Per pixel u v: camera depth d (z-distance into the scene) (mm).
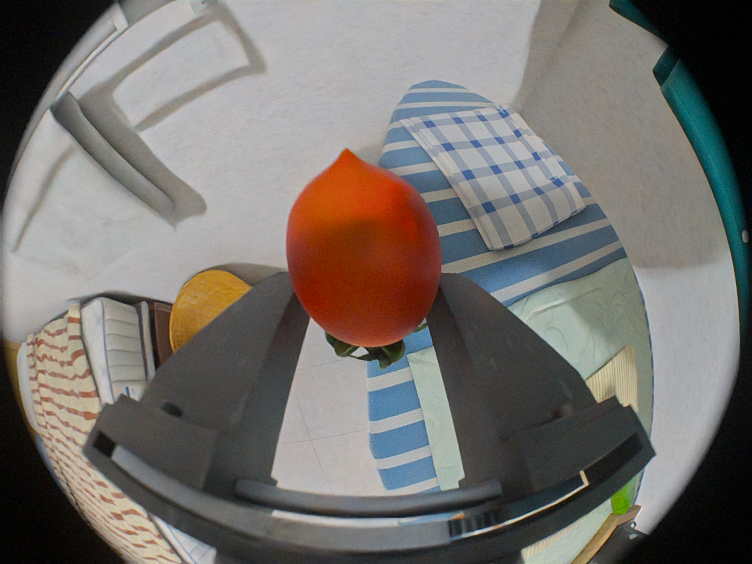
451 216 178
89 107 88
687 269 117
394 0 148
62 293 332
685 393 96
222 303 845
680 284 133
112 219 194
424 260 66
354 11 158
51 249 141
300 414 913
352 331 72
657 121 99
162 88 153
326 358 981
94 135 109
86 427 260
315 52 205
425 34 202
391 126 204
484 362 56
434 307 96
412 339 155
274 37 166
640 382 137
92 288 430
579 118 239
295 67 219
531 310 159
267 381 56
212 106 223
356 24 177
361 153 428
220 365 52
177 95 176
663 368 157
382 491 818
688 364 104
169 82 152
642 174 165
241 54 170
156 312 698
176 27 90
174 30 92
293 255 68
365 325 69
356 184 61
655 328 184
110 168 160
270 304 76
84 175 114
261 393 52
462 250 171
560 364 52
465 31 195
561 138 299
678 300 137
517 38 193
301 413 915
